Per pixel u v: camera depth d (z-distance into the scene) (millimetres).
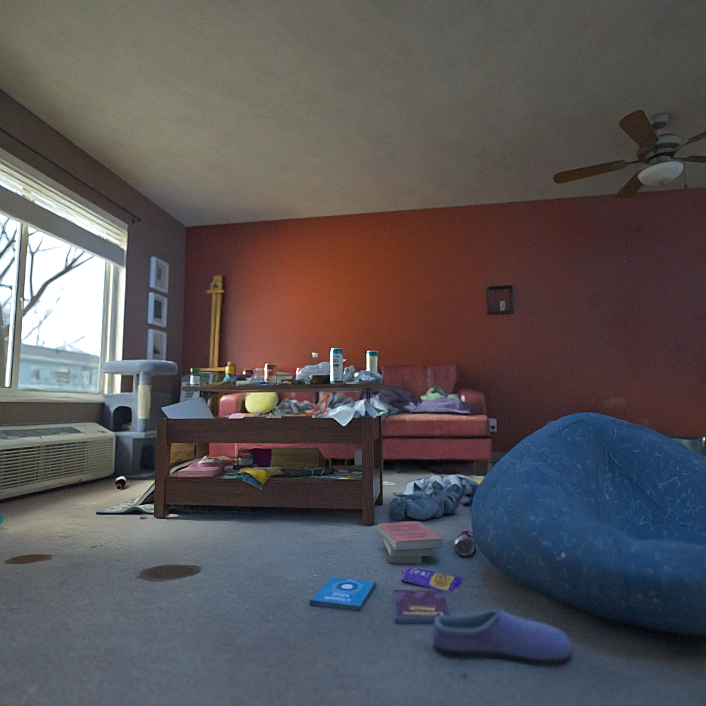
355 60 2609
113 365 3475
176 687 847
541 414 4193
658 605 912
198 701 806
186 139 3360
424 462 3814
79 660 941
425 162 3705
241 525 2012
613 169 3288
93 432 3226
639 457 1377
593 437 1446
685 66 2677
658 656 937
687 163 3757
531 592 1263
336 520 2086
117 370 3471
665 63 2653
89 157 3551
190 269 4907
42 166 3109
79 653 968
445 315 4425
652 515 1290
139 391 3440
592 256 4265
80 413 3391
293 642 1006
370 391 2438
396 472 3593
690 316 4079
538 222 4375
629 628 1055
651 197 4235
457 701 800
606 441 1440
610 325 4177
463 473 3508
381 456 2408
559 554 1024
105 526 2016
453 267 4460
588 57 2602
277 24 2359
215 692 831
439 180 4003
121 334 3887
